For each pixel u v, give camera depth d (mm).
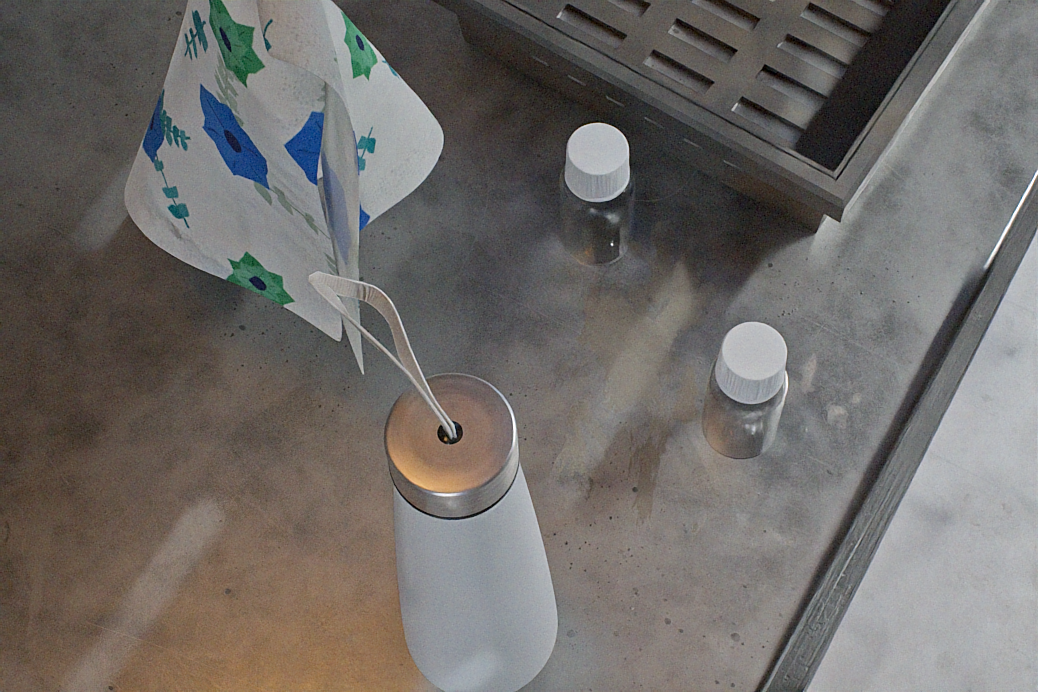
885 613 849
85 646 890
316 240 788
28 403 948
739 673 877
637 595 895
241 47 704
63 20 1056
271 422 941
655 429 934
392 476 677
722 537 908
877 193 994
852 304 964
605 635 887
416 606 778
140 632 892
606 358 952
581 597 895
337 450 933
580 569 902
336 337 852
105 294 976
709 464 925
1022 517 869
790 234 983
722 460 926
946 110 1016
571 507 916
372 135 849
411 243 986
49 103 1031
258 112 725
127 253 987
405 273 978
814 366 948
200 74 763
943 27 957
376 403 944
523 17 965
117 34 1051
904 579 856
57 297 975
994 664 837
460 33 1046
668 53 1032
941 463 882
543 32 961
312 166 731
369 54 837
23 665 886
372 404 944
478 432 664
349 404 944
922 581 855
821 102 1020
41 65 1042
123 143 1018
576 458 928
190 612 896
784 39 1040
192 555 909
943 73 1027
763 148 926
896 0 1045
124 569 907
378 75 845
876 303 964
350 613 894
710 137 933
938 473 879
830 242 981
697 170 1002
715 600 893
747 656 881
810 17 1046
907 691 832
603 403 941
